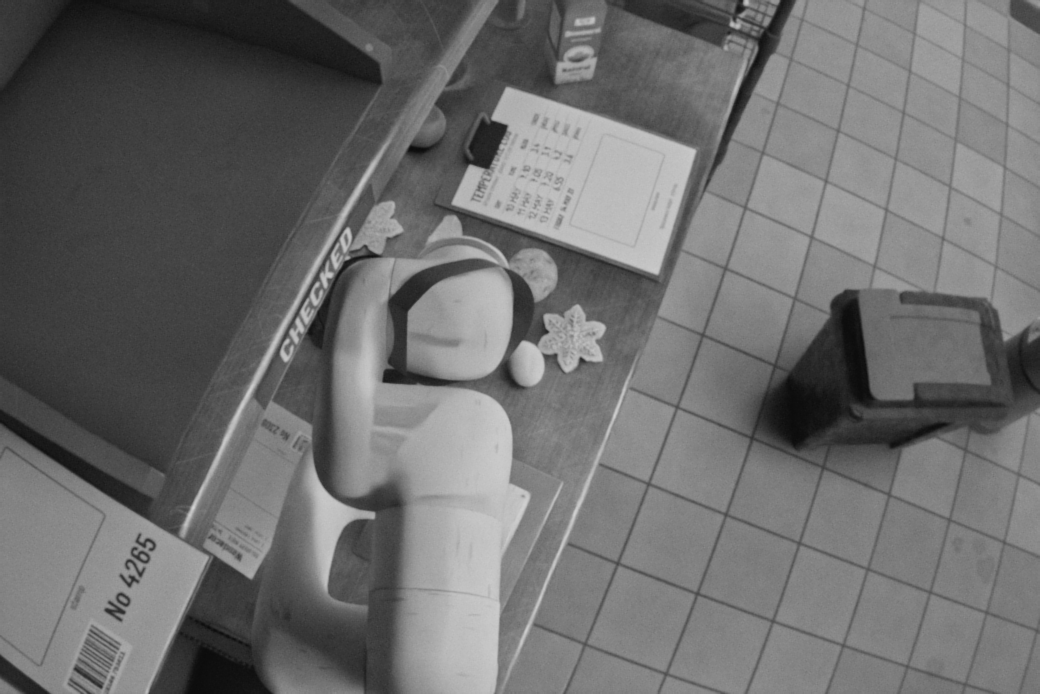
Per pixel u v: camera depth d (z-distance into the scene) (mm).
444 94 1159
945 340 1545
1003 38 2543
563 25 1050
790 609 1841
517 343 603
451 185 1105
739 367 2031
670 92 1188
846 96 2351
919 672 1800
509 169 1117
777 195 2205
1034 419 2045
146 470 318
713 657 1795
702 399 1997
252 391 358
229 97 401
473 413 507
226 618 904
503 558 938
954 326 1561
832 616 1840
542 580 949
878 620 1841
